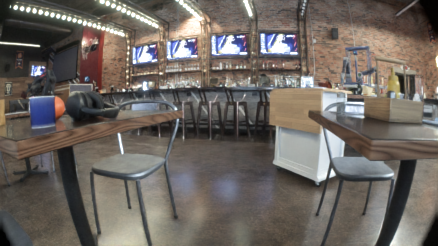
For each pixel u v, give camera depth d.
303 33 6.846
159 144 3.802
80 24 7.450
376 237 0.899
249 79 7.738
